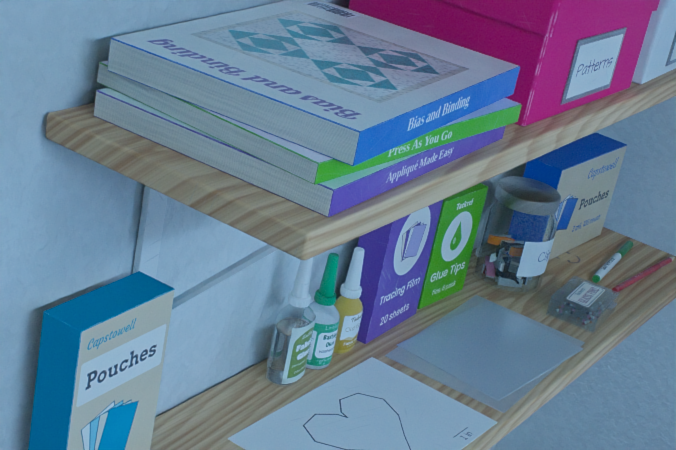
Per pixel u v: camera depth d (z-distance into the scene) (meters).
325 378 1.170
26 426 0.929
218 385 1.125
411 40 0.935
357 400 1.144
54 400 0.881
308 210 0.749
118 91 0.820
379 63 0.864
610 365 1.751
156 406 0.970
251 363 1.174
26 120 0.810
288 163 0.746
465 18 0.980
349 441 1.081
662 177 1.645
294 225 0.726
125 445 0.953
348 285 1.196
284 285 1.170
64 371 0.869
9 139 0.803
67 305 0.878
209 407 1.090
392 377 1.193
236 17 0.902
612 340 1.360
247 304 1.127
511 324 1.339
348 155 0.737
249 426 1.073
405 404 1.153
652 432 1.739
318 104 0.759
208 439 1.046
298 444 1.062
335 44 0.886
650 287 1.503
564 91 1.009
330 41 0.891
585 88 1.041
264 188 0.764
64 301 0.911
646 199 1.664
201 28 0.860
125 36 0.811
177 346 1.058
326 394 1.143
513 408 1.185
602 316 1.404
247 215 0.741
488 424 1.149
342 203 0.752
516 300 1.400
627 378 1.741
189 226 1.006
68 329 0.856
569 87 1.012
